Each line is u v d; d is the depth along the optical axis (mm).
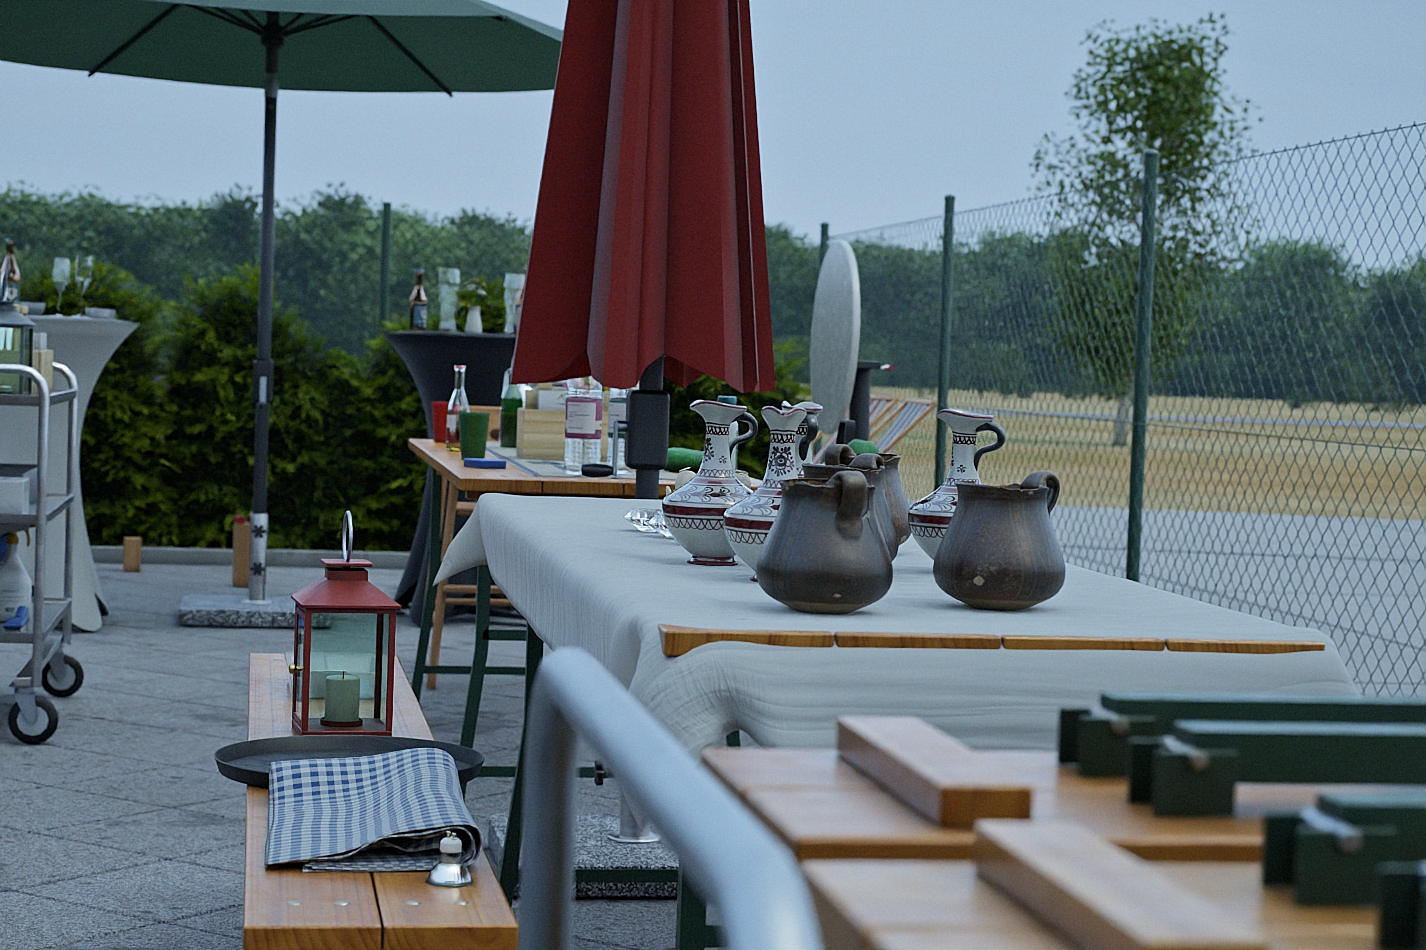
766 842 886
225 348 12064
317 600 3639
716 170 4914
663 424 5068
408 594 9932
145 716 7001
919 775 1281
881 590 2727
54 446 8942
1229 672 2628
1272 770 1314
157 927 4504
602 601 2873
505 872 4507
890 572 2740
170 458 12178
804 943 834
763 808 1289
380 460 12162
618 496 5526
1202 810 1301
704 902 2768
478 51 10079
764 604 2824
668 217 4937
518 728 7026
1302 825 1129
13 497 6474
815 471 3199
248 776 3242
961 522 2849
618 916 4721
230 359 12167
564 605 3229
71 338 8819
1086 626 2659
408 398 12227
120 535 12137
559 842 1511
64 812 5559
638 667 2575
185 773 6108
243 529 10741
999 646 2596
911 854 1219
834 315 9107
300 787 3106
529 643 4493
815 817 1260
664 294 4931
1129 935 934
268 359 9445
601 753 1178
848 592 2699
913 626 2609
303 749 3522
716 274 4907
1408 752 1326
